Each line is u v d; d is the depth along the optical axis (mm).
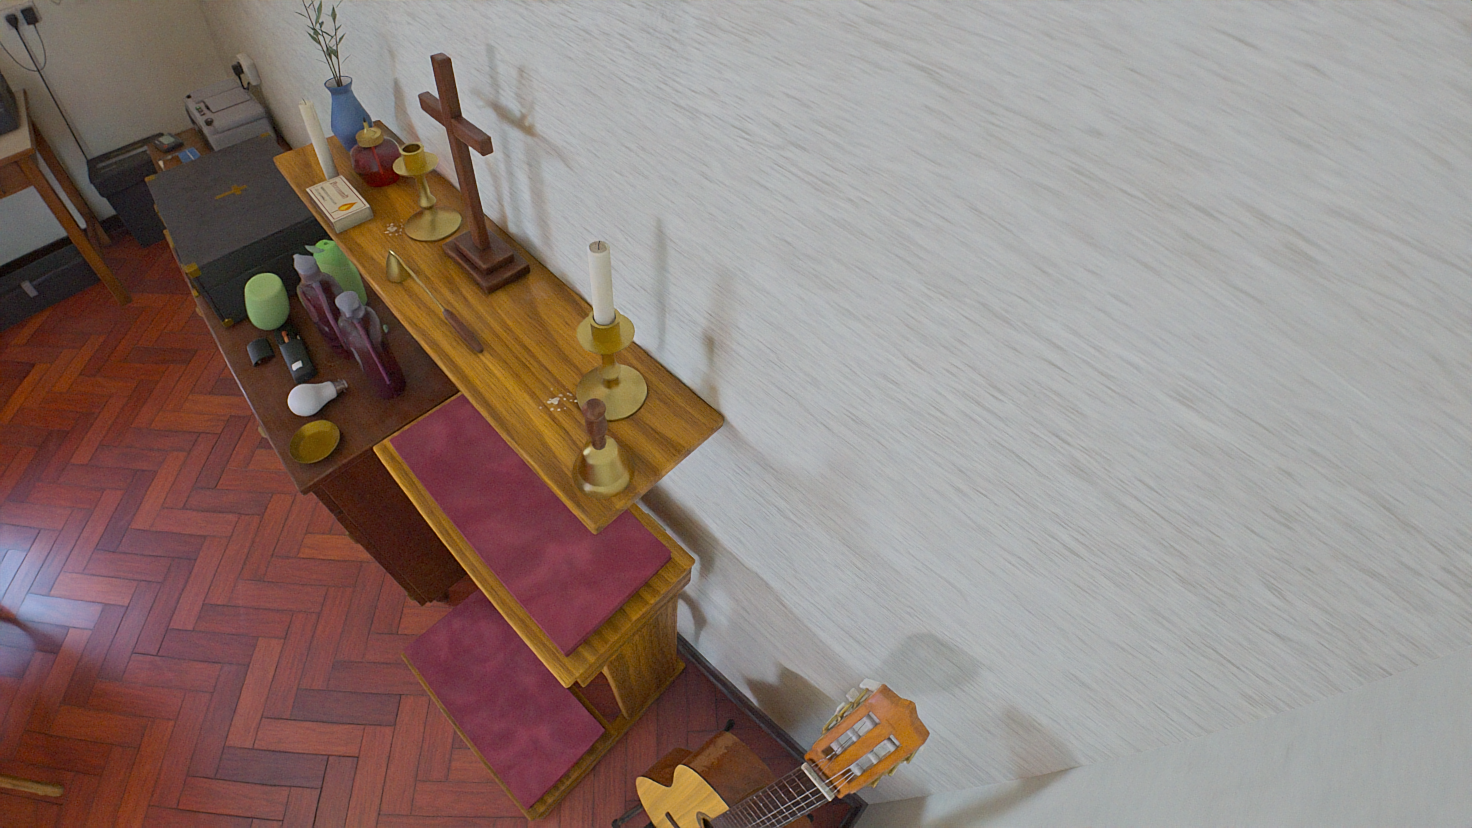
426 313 743
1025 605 538
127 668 1200
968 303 411
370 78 967
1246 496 342
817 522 710
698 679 1524
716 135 485
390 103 956
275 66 1471
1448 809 229
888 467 564
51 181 1883
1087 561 459
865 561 685
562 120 623
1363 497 293
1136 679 490
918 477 543
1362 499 294
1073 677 547
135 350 1827
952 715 760
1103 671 514
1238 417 323
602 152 604
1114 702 526
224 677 1260
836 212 445
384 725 1293
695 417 709
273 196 1162
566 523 897
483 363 707
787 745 1429
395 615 1477
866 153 402
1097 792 555
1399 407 262
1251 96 247
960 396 459
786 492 720
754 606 1020
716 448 782
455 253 802
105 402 1668
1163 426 359
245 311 1119
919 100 357
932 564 601
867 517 633
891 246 429
